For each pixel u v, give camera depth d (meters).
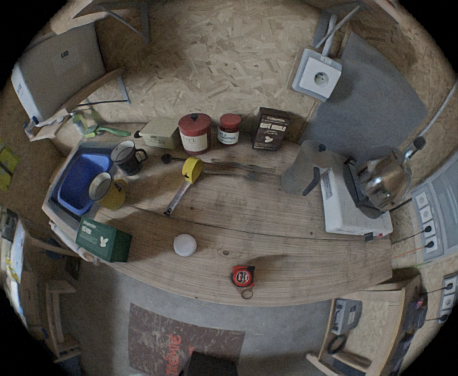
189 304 0.815
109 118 0.468
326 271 0.278
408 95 0.138
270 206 0.359
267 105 0.395
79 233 0.193
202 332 0.694
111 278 0.780
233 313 0.812
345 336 0.471
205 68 0.306
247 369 0.491
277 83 0.321
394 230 0.587
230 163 0.407
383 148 0.220
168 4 0.107
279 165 0.433
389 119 0.258
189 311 0.783
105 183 0.294
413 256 0.330
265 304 0.238
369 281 0.250
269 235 0.333
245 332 0.723
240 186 0.380
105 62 0.221
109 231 0.216
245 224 0.330
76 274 0.646
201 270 0.268
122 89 0.339
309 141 0.294
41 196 0.531
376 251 0.303
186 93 0.385
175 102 0.417
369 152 0.260
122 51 0.208
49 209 0.238
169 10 0.126
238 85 0.349
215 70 0.311
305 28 0.154
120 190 0.302
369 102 0.255
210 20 0.171
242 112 0.435
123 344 0.439
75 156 0.393
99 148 0.410
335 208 0.302
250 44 0.230
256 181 0.393
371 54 0.125
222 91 0.373
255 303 0.239
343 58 0.183
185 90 0.375
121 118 0.475
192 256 0.281
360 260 0.290
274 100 0.374
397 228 0.561
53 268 0.534
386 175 0.204
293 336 0.686
